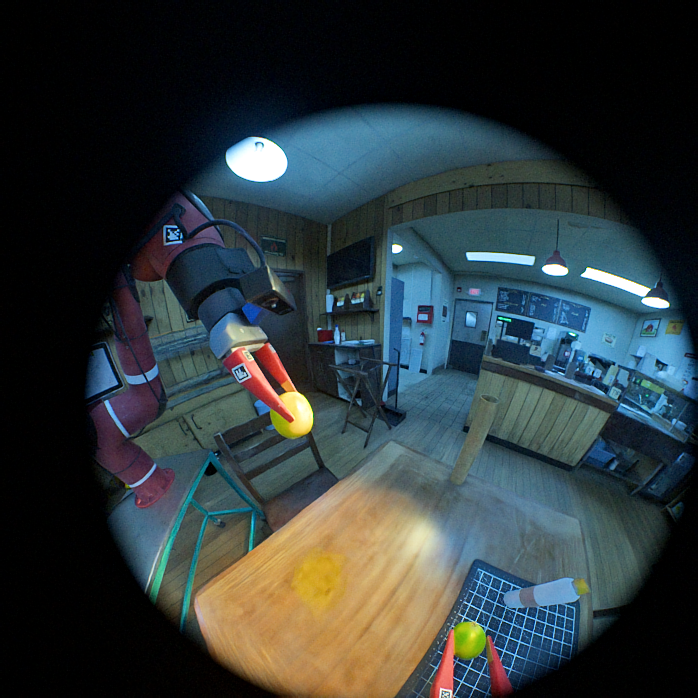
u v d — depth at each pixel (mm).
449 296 3415
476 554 255
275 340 1937
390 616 159
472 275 3031
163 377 798
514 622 114
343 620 146
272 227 1073
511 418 1475
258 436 1609
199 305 89
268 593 155
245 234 75
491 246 1602
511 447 1584
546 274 1771
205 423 1028
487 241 1502
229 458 459
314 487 699
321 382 2539
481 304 3297
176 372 916
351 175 706
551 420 1204
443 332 3770
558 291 2042
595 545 498
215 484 940
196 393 830
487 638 84
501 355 1493
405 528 323
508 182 458
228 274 92
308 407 208
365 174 709
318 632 120
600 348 1881
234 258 96
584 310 1828
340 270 1769
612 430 775
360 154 469
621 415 689
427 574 230
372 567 242
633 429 616
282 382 215
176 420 770
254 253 1110
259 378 135
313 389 2748
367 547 280
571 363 1072
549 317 2415
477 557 249
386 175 733
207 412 1030
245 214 746
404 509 368
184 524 543
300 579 197
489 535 290
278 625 111
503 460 1456
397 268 3144
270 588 165
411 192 889
